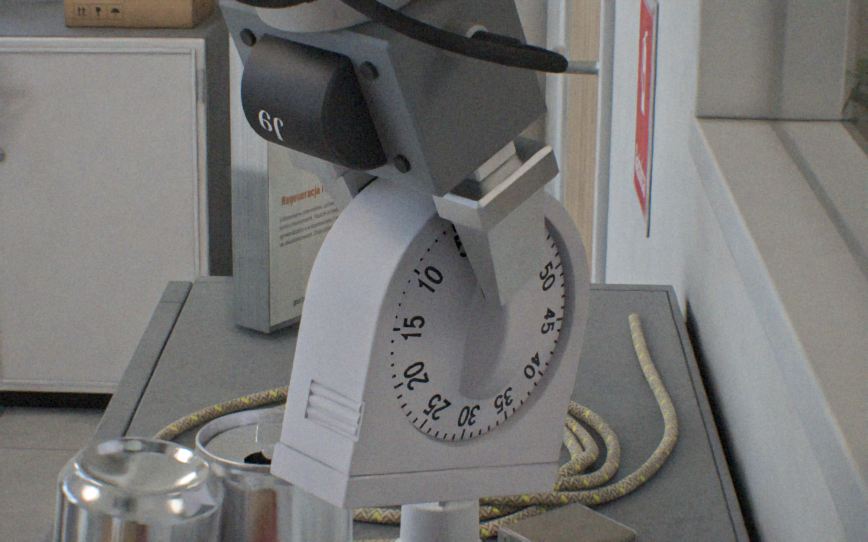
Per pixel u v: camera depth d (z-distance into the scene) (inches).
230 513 27.18
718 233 48.15
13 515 138.27
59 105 148.92
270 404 46.11
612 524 37.12
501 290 24.90
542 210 24.74
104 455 26.85
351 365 24.98
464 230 24.39
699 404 46.43
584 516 37.47
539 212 24.71
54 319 154.04
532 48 21.75
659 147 63.74
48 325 154.21
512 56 21.05
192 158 149.85
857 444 30.56
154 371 48.18
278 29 23.71
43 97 148.77
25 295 153.53
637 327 50.74
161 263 152.40
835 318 36.47
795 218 43.01
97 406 158.22
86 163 150.21
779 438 37.98
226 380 47.59
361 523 39.83
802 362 34.44
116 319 153.88
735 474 44.12
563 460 43.07
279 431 28.57
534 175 23.98
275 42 23.75
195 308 52.79
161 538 25.56
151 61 147.71
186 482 26.61
